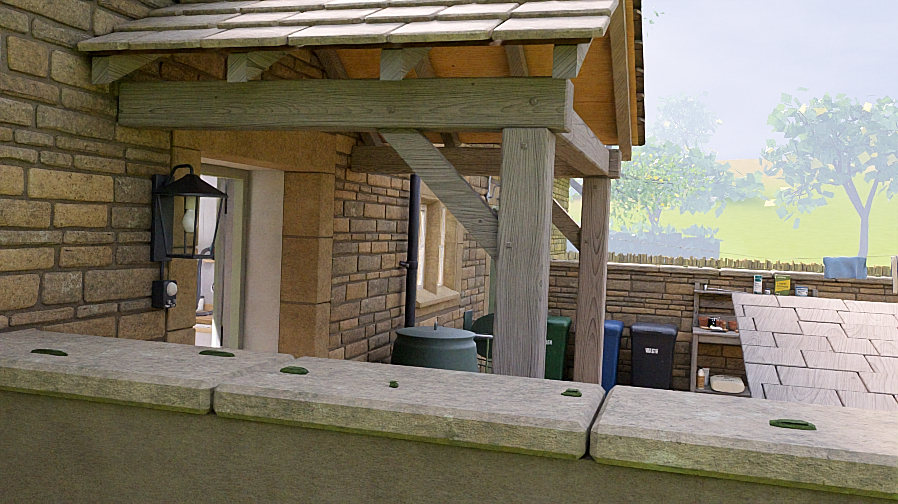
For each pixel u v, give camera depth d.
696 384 8.207
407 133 2.272
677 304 8.716
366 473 1.520
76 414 1.708
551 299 9.104
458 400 1.525
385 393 1.560
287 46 2.228
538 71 3.728
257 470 1.586
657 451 1.341
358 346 4.513
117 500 1.683
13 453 1.758
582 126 2.839
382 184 4.739
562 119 2.117
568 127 2.161
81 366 1.696
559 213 3.996
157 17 2.588
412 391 1.589
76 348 1.915
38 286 2.240
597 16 2.037
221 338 4.064
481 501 1.456
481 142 4.333
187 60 2.848
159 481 1.652
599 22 1.945
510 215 2.157
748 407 1.565
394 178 4.970
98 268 2.482
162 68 2.719
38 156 2.230
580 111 3.940
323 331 4.054
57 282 2.304
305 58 3.720
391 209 4.910
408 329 4.688
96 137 2.434
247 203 4.047
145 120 2.484
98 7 2.425
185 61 2.839
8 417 1.760
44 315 2.264
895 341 2.042
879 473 1.246
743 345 2.024
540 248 2.137
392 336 5.049
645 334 8.219
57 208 2.295
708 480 1.343
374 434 1.498
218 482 1.612
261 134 3.364
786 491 1.309
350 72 3.984
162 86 2.464
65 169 2.329
